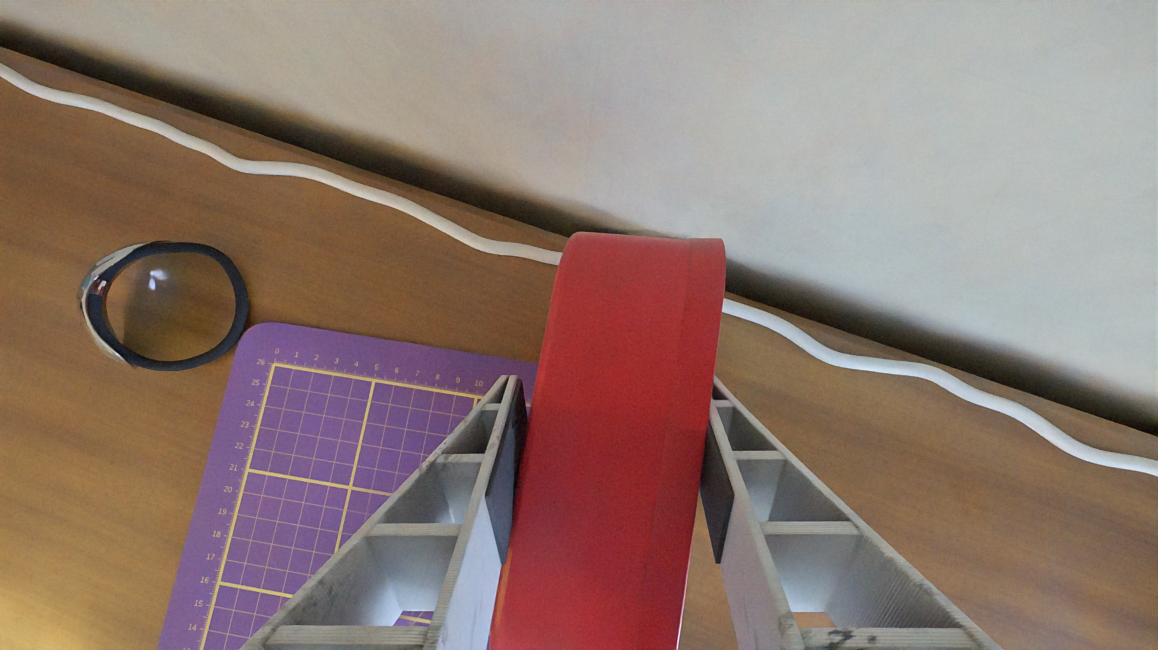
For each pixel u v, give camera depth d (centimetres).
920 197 13.3
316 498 20.3
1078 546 19.5
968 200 12.7
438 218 21.8
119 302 22.2
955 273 16.7
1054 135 9.9
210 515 20.3
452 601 6.0
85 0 20.0
